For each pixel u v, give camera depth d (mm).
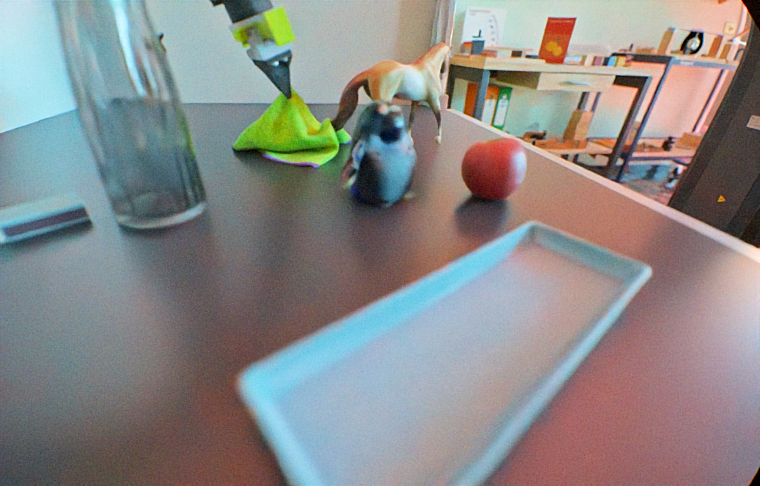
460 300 218
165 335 190
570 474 135
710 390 171
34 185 368
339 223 315
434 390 161
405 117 783
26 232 275
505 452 142
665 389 171
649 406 162
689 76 2466
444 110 892
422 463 132
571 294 227
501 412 152
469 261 234
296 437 138
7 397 154
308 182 402
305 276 243
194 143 534
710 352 193
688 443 147
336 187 392
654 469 137
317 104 898
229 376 169
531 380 167
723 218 989
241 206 339
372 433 141
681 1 2168
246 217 319
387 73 450
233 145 497
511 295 225
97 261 249
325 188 388
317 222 315
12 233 269
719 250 298
